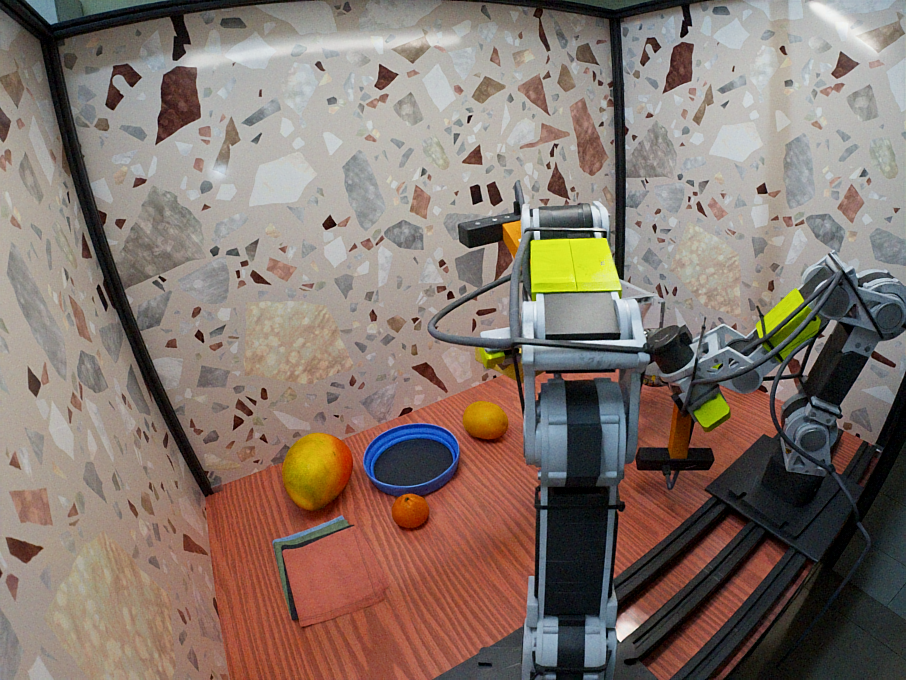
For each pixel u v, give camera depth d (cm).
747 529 54.2
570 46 84.0
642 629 44.7
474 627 51.2
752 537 52.8
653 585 52.7
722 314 91.4
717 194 82.9
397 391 93.5
